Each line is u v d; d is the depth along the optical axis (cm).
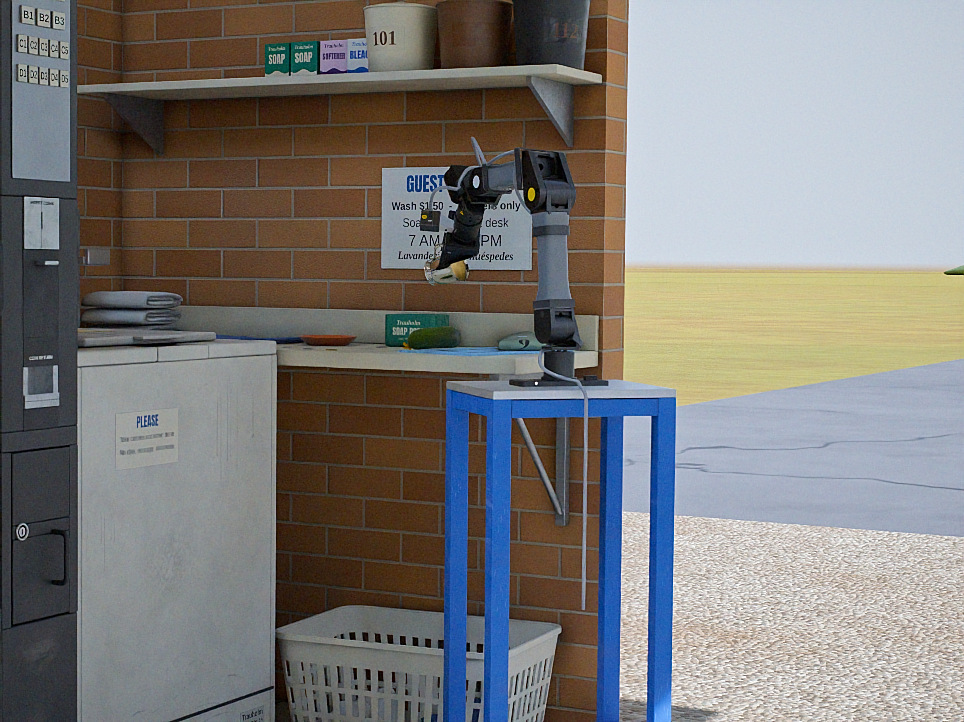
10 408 321.0
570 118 421.5
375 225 448.1
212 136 468.9
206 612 390.7
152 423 372.3
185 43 471.6
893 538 760.0
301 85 431.5
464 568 377.9
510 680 432.9
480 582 438.8
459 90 436.2
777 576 663.0
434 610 444.8
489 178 385.7
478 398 358.9
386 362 399.5
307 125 455.8
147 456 371.2
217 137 468.2
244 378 400.2
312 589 460.6
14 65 318.6
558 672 430.3
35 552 327.6
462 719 379.5
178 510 381.0
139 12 477.8
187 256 474.0
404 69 421.6
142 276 480.8
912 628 569.6
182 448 381.5
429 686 402.2
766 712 459.8
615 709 389.8
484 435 436.8
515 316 430.0
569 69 403.7
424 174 440.8
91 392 355.4
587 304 423.3
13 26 318.0
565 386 365.7
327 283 455.0
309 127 455.6
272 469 410.9
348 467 454.3
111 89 453.0
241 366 399.1
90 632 357.5
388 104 445.1
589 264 422.6
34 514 327.0
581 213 423.0
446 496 378.8
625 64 428.0
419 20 421.4
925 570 679.9
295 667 415.1
